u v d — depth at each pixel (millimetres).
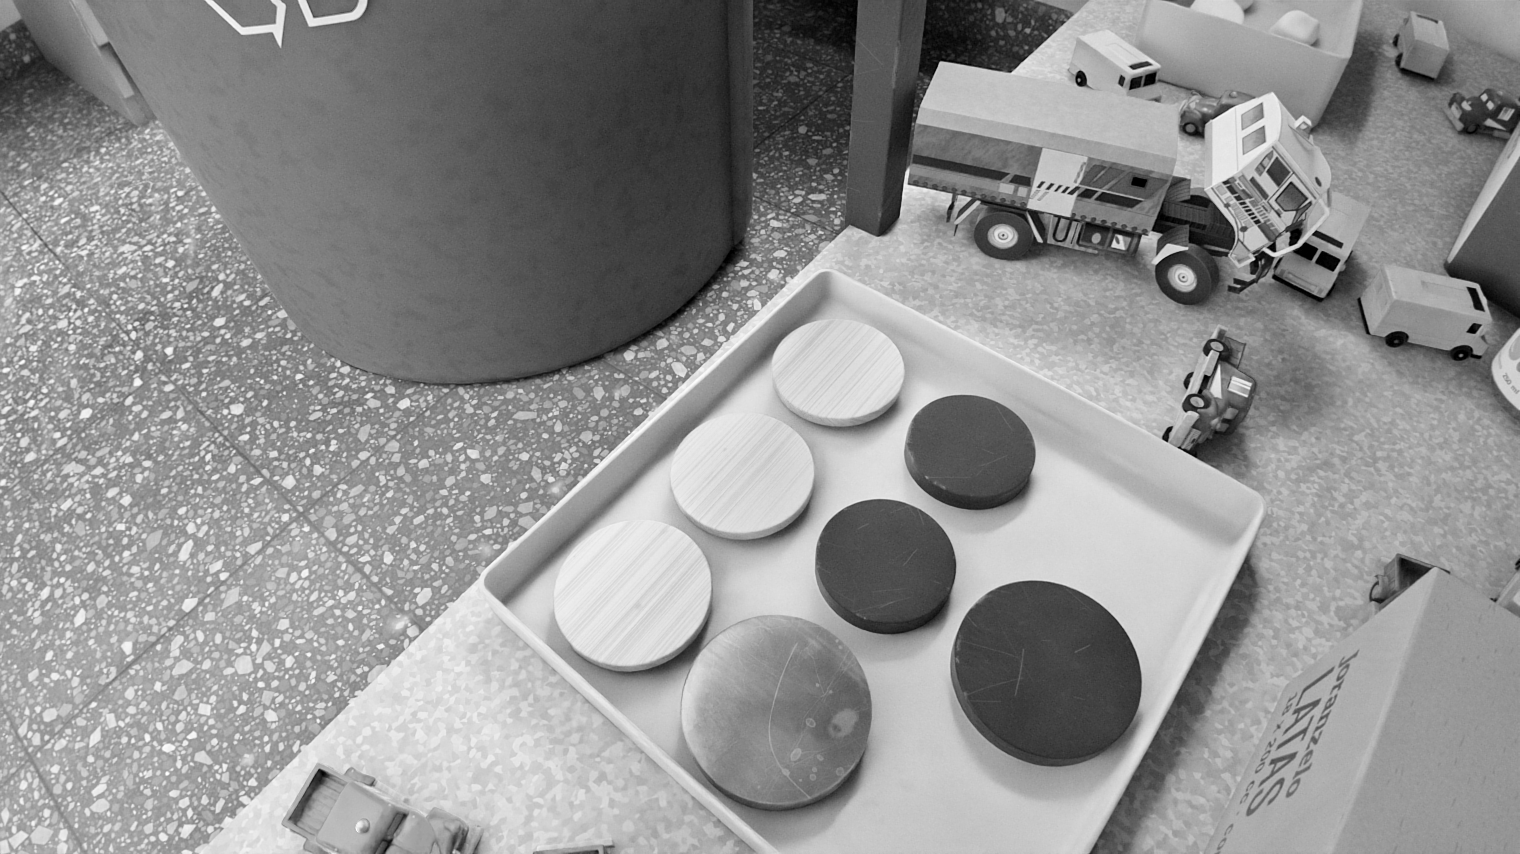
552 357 801
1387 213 574
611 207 703
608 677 385
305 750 370
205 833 566
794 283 546
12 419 826
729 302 880
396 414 804
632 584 396
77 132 1197
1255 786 318
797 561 417
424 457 771
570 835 345
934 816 341
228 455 782
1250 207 454
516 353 783
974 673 364
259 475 766
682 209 772
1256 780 322
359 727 376
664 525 415
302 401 820
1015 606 383
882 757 357
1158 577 403
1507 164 468
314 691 634
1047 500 433
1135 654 366
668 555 404
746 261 919
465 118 580
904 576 395
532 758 366
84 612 681
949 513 431
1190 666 348
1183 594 397
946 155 505
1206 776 347
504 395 813
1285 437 455
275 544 718
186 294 933
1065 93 501
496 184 632
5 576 705
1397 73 699
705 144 755
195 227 1012
